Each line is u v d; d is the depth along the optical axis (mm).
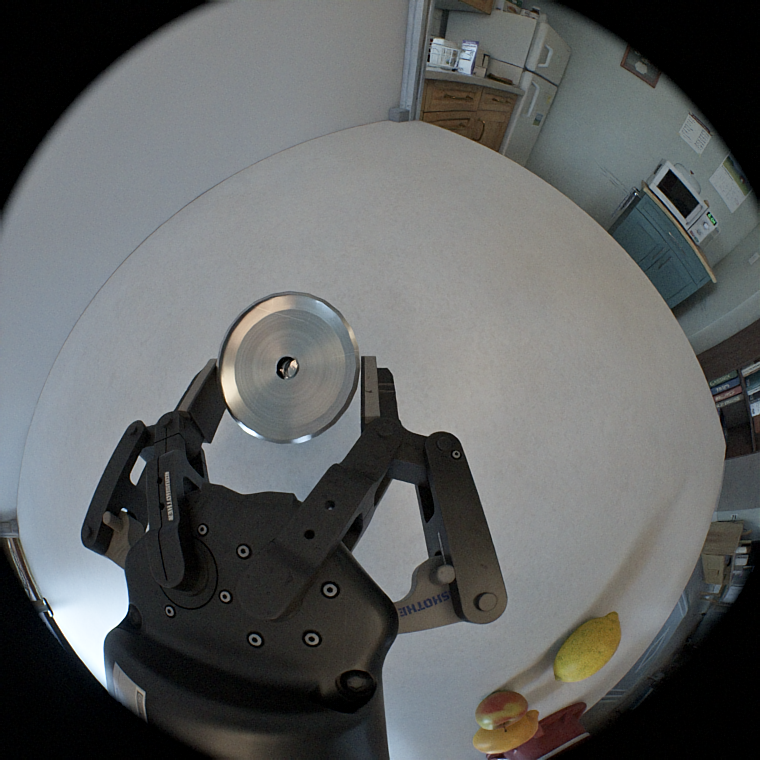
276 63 152
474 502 61
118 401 190
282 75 184
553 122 861
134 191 186
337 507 55
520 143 1001
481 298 240
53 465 142
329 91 268
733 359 351
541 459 195
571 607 143
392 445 75
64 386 185
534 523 177
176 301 230
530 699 87
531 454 196
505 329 231
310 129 336
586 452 197
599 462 193
